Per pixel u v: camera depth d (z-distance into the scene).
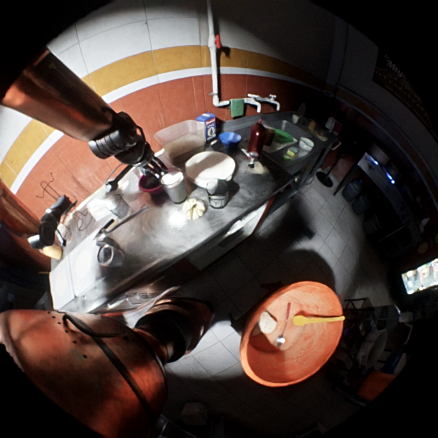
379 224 0.983
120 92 0.348
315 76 0.683
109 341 0.146
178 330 0.510
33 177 0.263
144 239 0.501
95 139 0.136
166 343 0.391
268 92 0.762
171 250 0.475
